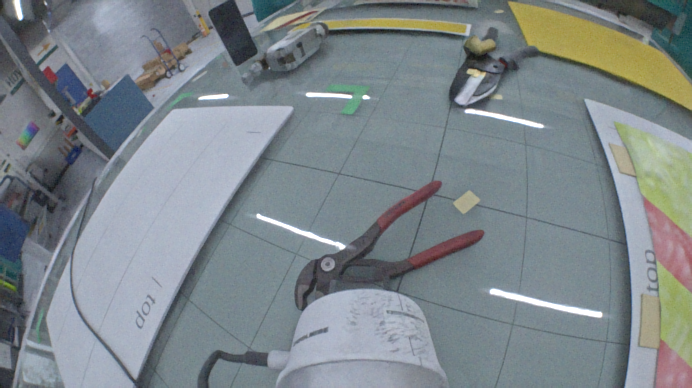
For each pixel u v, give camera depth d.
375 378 0.065
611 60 0.284
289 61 0.415
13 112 2.023
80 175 3.009
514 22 0.439
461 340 0.157
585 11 0.469
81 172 3.074
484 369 0.140
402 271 0.178
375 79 0.369
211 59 0.675
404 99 0.324
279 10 0.882
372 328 0.099
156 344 0.197
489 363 0.141
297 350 0.099
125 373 0.160
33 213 2.024
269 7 0.897
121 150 0.489
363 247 0.194
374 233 0.200
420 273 0.194
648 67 0.255
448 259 0.195
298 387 0.067
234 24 0.466
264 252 0.238
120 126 2.247
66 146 3.538
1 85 1.509
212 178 0.298
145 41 4.852
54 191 3.418
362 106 0.334
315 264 0.196
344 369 0.069
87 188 2.525
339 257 0.194
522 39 0.383
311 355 0.090
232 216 0.274
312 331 0.105
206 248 0.256
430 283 0.188
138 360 0.173
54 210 2.757
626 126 0.197
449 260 0.194
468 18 0.476
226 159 0.313
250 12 5.626
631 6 0.290
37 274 1.848
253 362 0.106
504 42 0.382
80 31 2.976
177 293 0.230
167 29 5.314
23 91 2.131
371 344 0.090
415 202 0.209
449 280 0.185
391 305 0.114
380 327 0.100
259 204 0.274
